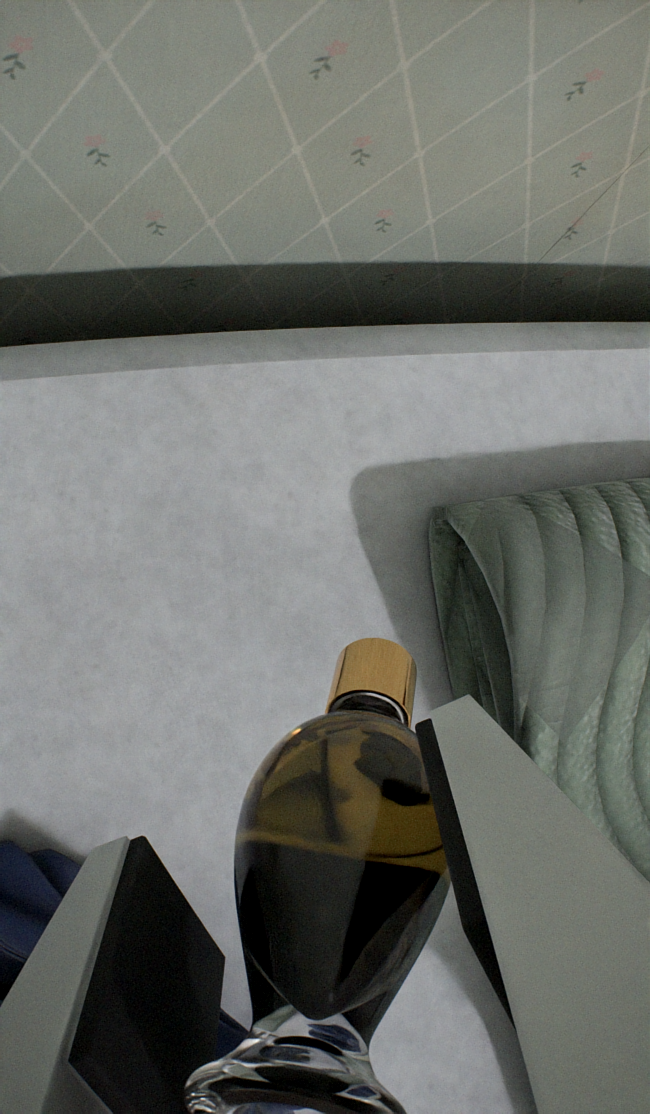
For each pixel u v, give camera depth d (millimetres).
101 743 379
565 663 387
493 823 69
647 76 407
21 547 388
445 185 486
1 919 315
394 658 117
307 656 412
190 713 393
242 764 395
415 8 344
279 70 371
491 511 417
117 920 80
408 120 422
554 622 387
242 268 542
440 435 457
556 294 654
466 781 76
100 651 388
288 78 377
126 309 565
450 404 463
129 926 81
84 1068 64
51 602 386
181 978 85
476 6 347
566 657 387
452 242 553
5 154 388
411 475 447
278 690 406
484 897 61
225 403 430
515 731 390
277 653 409
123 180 430
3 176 404
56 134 383
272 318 618
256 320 616
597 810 403
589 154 473
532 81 403
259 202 474
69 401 409
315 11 338
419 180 478
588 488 441
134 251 498
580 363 493
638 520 426
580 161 479
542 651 383
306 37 352
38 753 370
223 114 394
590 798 402
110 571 396
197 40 343
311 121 411
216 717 396
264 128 410
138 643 393
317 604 419
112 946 76
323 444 438
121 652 390
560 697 388
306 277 568
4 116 362
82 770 374
